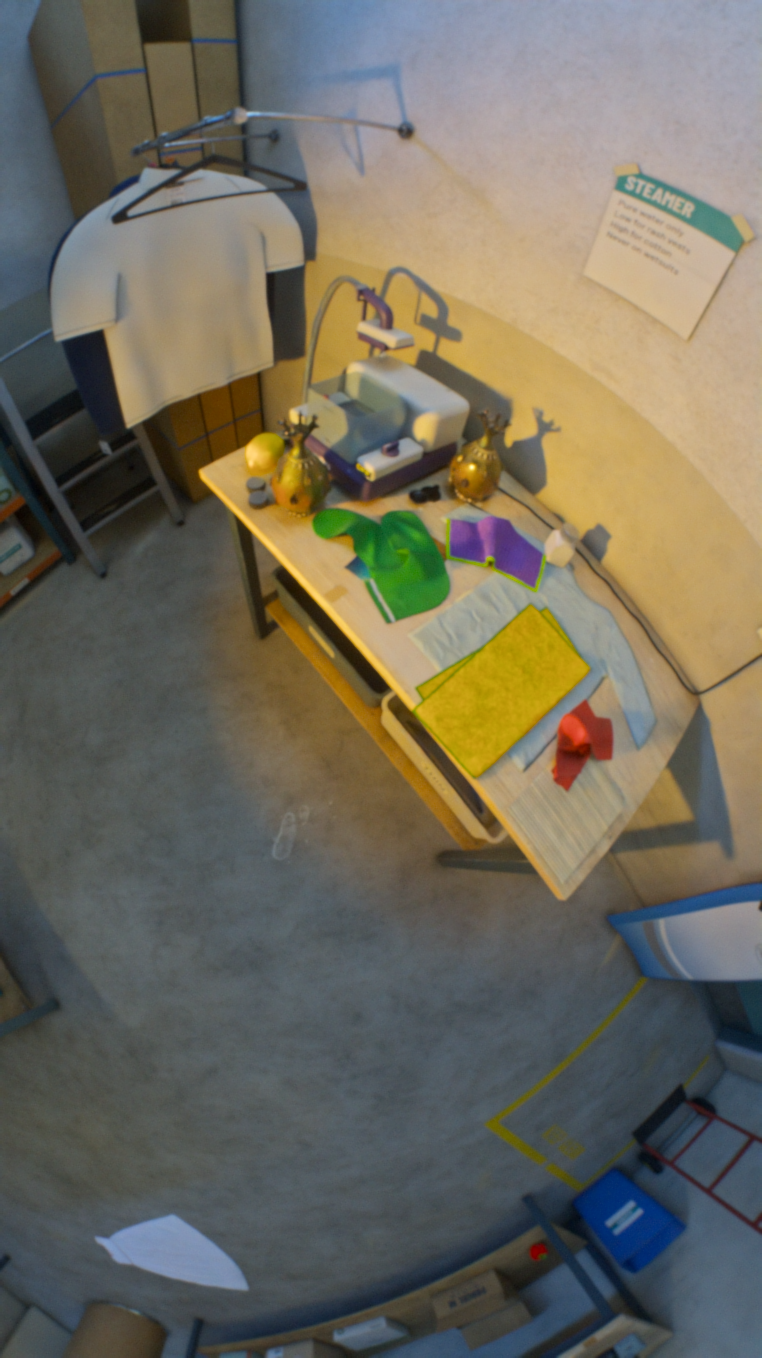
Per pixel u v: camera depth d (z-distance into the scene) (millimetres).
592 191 188
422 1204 879
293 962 1310
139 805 1453
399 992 1277
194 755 1512
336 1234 805
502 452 867
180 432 1429
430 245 503
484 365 705
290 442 891
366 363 731
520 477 877
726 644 603
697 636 673
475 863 1063
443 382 838
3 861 1351
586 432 631
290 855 1422
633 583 775
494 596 782
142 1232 715
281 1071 1165
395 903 1378
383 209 469
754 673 555
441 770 1273
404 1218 844
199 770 1497
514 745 698
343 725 1555
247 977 1287
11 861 1355
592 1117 996
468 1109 1088
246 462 876
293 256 684
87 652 1619
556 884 631
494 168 247
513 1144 991
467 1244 723
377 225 523
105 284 510
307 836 1442
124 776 1481
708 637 644
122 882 1368
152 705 1561
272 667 1612
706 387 332
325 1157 1011
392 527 817
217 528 1797
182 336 787
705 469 444
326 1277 649
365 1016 1248
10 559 1518
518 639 753
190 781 1485
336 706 1574
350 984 1288
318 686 1594
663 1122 890
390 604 768
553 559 796
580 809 666
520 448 812
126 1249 633
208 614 1671
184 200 397
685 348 312
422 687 725
